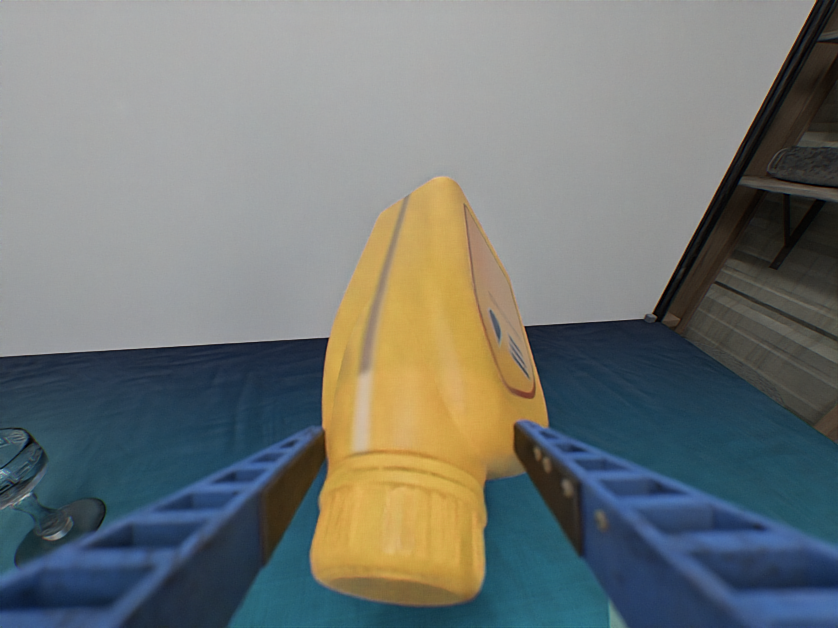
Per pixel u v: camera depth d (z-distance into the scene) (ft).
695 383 2.065
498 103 1.698
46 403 1.768
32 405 1.754
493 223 2.065
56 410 1.730
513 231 2.116
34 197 1.633
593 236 2.223
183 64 1.438
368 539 0.209
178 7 1.339
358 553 0.207
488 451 0.281
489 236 2.111
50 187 1.619
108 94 1.458
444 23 1.489
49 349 2.104
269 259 1.984
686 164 2.033
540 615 1.071
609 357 2.268
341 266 2.078
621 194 2.081
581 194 2.042
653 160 1.988
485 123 1.742
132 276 1.921
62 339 2.079
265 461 0.238
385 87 1.590
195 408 1.770
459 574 0.211
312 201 1.834
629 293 2.554
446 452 0.256
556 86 1.694
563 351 2.312
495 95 1.676
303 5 1.389
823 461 1.604
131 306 2.023
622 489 0.179
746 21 1.655
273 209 1.828
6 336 2.014
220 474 0.204
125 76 1.433
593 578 1.163
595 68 1.674
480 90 1.655
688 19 1.615
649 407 1.877
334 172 1.768
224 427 1.669
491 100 1.686
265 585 1.117
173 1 1.328
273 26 1.412
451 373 0.289
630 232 2.247
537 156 1.876
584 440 1.668
